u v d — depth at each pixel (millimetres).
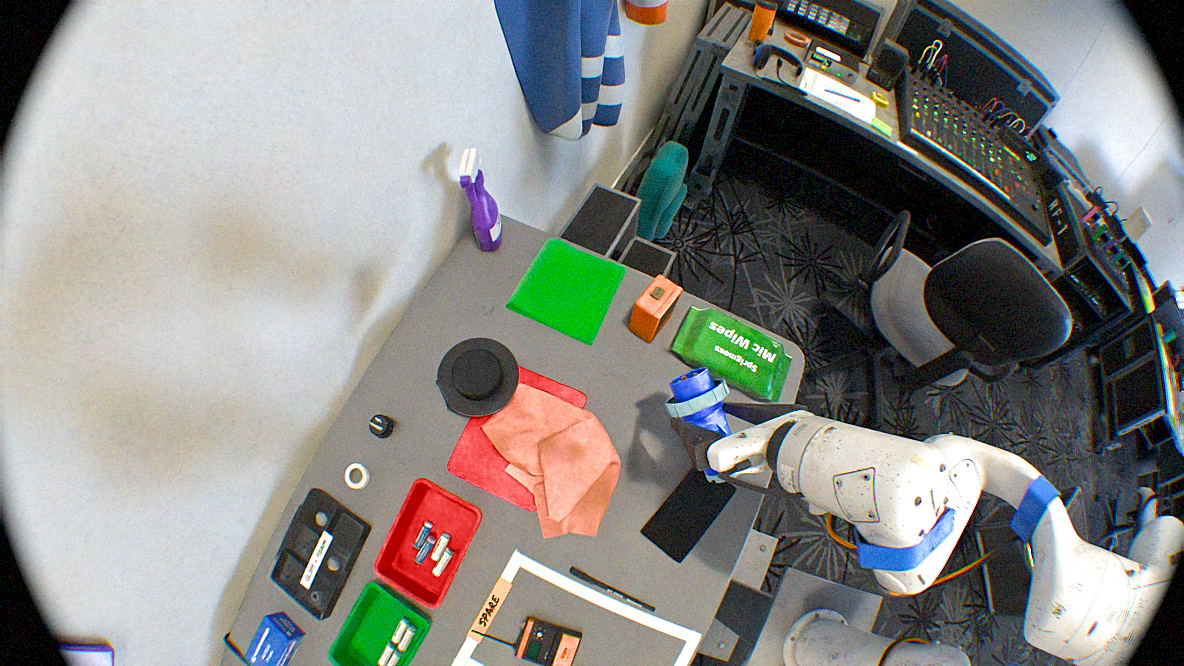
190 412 357
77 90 92
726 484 617
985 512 1251
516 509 607
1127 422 1056
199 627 381
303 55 322
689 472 632
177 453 343
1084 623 80
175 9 150
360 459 622
